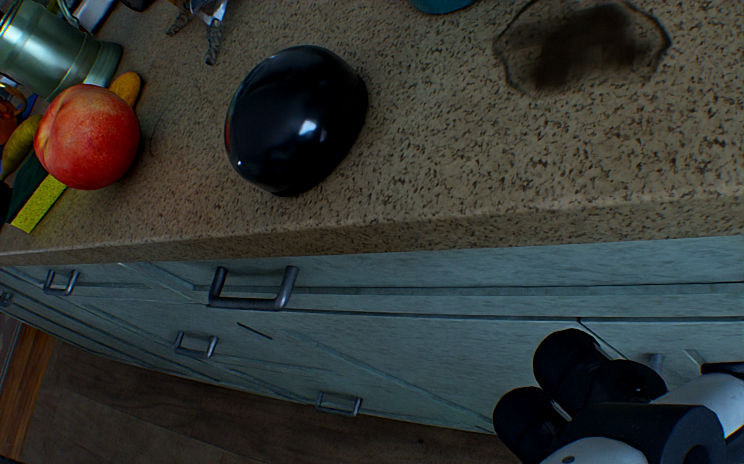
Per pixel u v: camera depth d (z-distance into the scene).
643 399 0.164
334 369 0.922
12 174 0.867
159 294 0.785
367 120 0.351
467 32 0.329
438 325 0.551
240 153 0.349
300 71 0.339
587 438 0.113
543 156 0.265
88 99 0.491
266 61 0.357
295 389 1.348
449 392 0.884
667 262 0.344
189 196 0.448
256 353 1.035
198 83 0.523
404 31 0.365
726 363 0.132
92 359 2.543
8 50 0.637
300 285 0.586
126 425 2.172
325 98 0.335
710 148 0.215
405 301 0.520
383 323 0.594
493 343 0.589
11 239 0.730
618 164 0.239
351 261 0.487
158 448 1.991
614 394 0.166
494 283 0.448
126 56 0.704
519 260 0.400
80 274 0.872
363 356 0.804
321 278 0.548
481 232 0.293
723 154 0.210
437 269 0.453
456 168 0.294
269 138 0.336
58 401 2.622
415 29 0.359
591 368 0.178
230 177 0.421
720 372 0.132
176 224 0.444
